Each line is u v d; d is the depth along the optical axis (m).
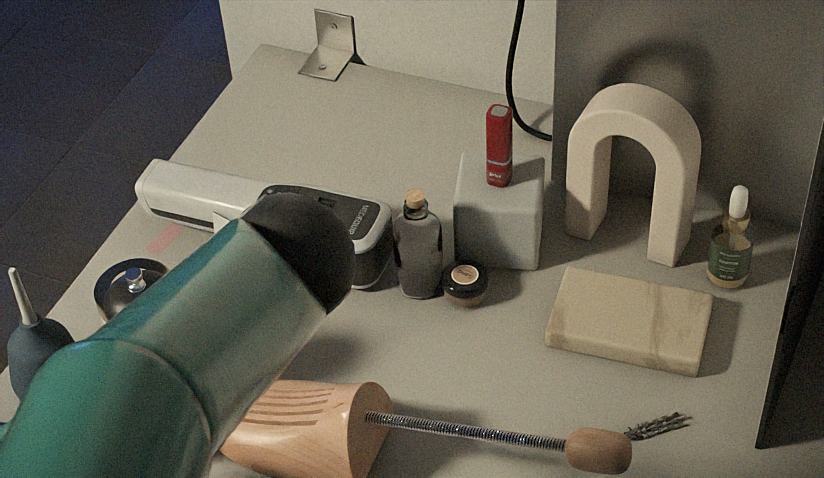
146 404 0.506
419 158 1.248
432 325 1.101
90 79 2.616
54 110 2.552
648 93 1.063
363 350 1.085
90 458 0.480
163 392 0.514
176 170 1.164
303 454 0.974
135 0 2.800
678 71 1.092
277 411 0.996
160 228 1.199
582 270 1.109
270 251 0.647
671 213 1.092
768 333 1.077
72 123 2.522
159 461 0.495
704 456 0.996
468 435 0.940
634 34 1.082
